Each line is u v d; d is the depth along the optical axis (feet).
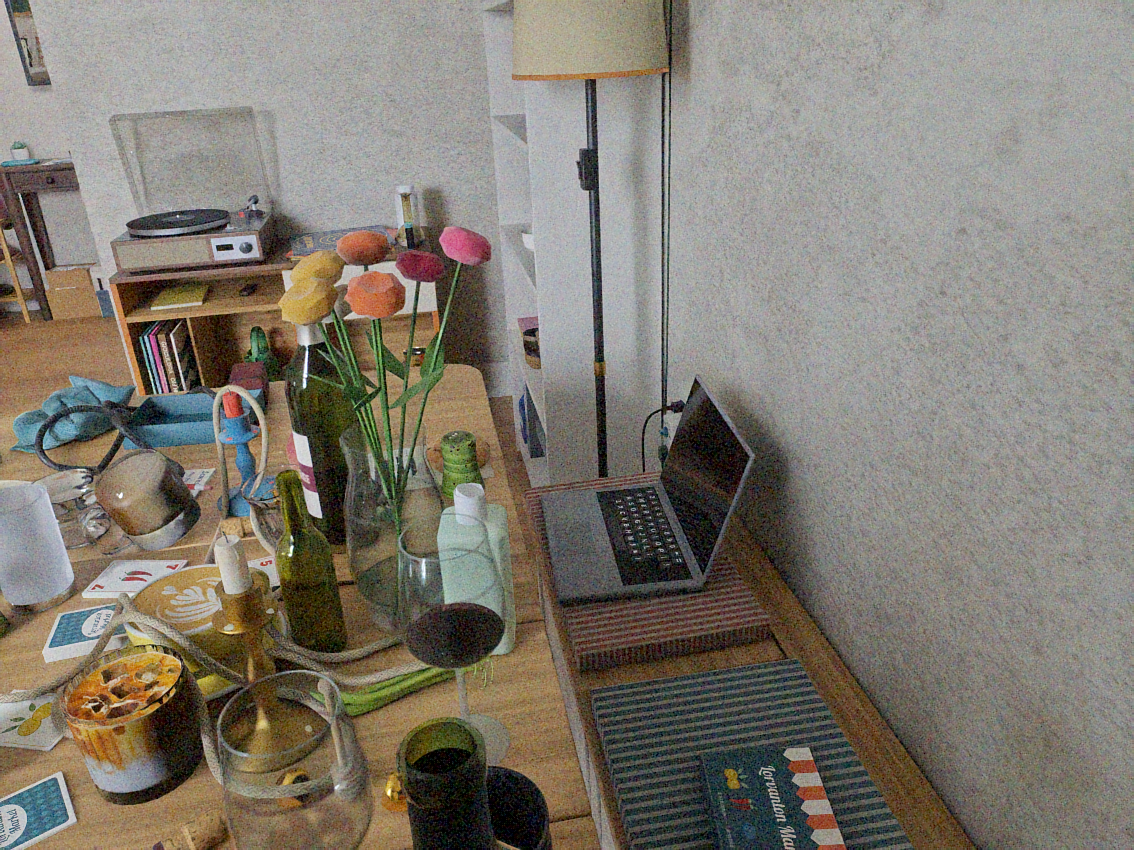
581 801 2.099
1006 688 2.813
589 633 4.042
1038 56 2.348
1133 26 2.034
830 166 3.589
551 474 6.728
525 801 1.781
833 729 3.423
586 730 3.639
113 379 12.168
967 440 2.867
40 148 14.758
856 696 3.742
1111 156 2.142
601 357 5.798
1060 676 2.548
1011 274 2.557
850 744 3.496
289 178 9.451
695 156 5.282
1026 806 2.780
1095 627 2.383
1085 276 2.271
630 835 3.024
